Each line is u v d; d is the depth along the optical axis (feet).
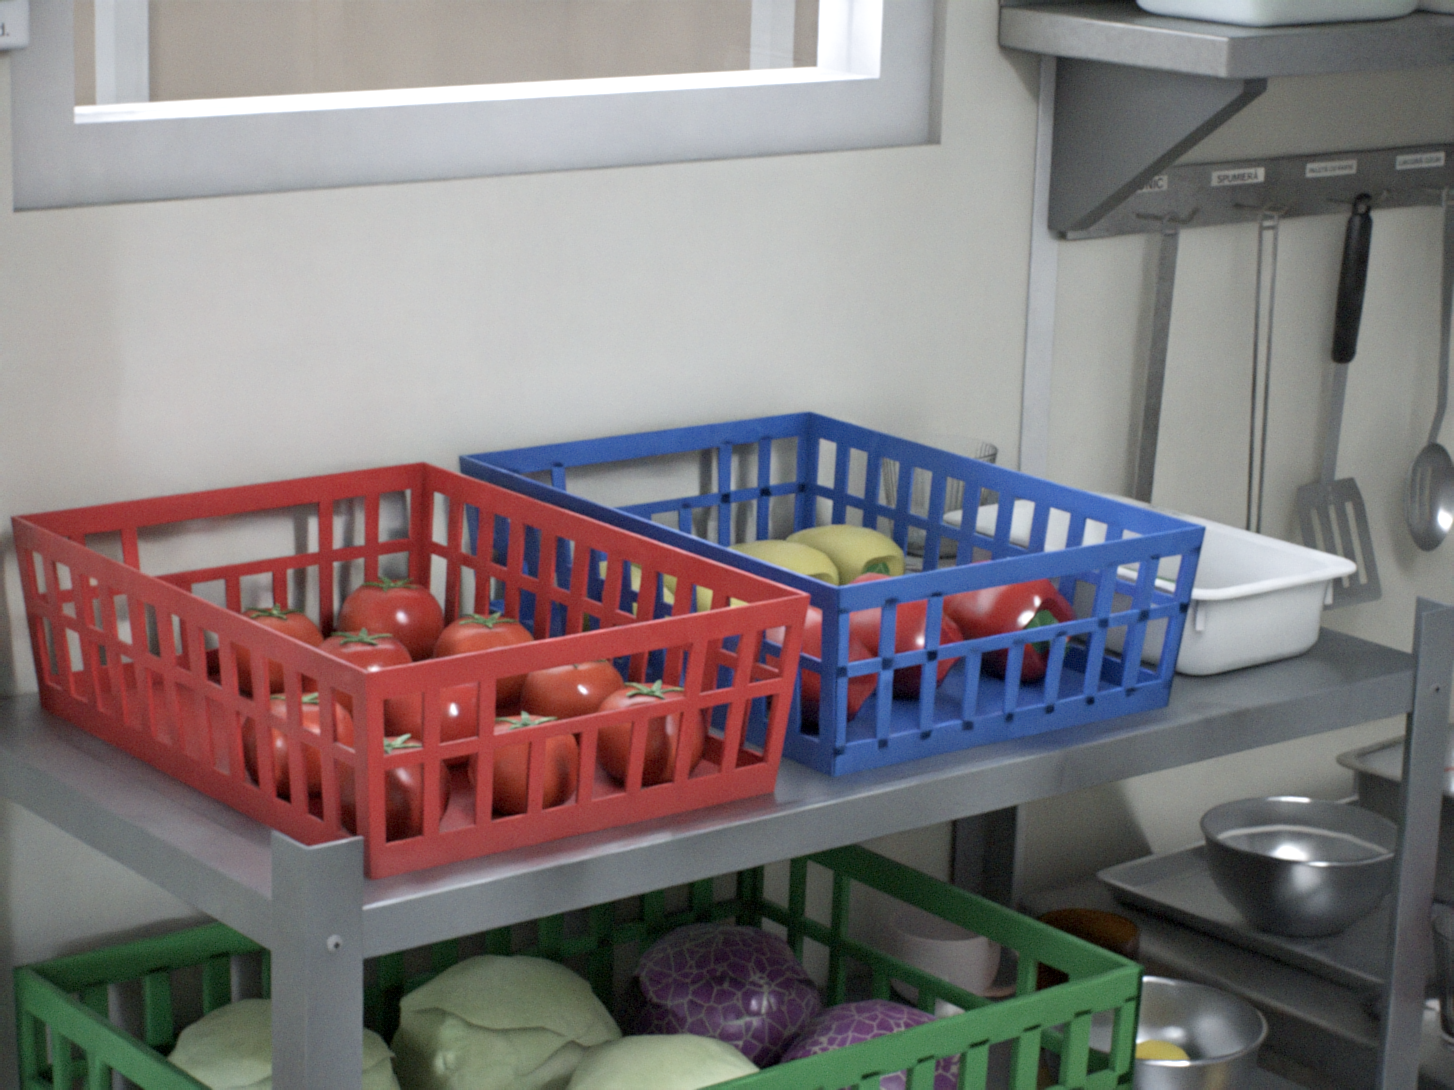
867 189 8.115
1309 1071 8.278
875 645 6.976
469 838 6.040
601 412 7.756
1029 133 8.407
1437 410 9.367
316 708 6.295
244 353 7.131
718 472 7.871
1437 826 7.609
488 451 7.580
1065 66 8.375
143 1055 6.577
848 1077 6.718
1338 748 9.670
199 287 7.029
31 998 6.940
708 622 6.238
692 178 7.777
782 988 7.576
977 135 8.300
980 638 7.151
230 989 7.309
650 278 7.762
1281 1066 8.351
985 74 8.273
